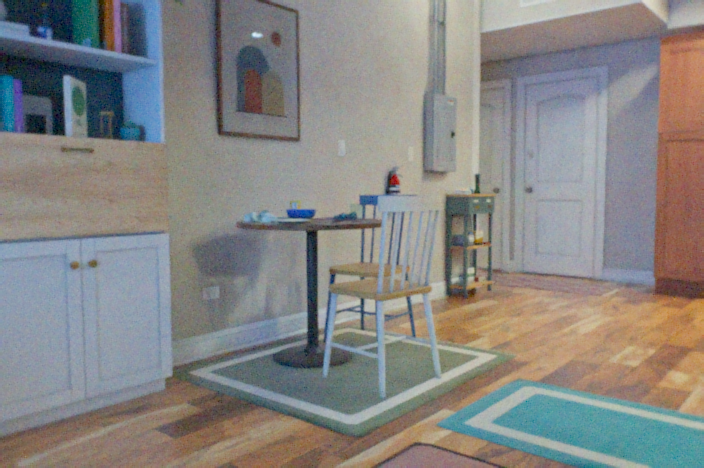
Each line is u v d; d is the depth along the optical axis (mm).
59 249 2283
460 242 5106
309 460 1998
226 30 3254
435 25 4785
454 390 2697
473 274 5334
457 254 5311
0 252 2125
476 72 5432
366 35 4203
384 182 4439
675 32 5317
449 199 5094
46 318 2265
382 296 2597
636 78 5724
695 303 4766
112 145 2427
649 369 3006
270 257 3597
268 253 3583
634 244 5819
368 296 2629
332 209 4008
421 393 2649
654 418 2351
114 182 2441
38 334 2245
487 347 3439
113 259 2461
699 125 4874
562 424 2293
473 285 5142
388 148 4458
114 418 2374
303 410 2448
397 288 2749
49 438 2183
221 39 3231
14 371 2186
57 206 2270
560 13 4971
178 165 3080
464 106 5293
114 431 2245
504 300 4921
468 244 5085
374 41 4275
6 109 2182
